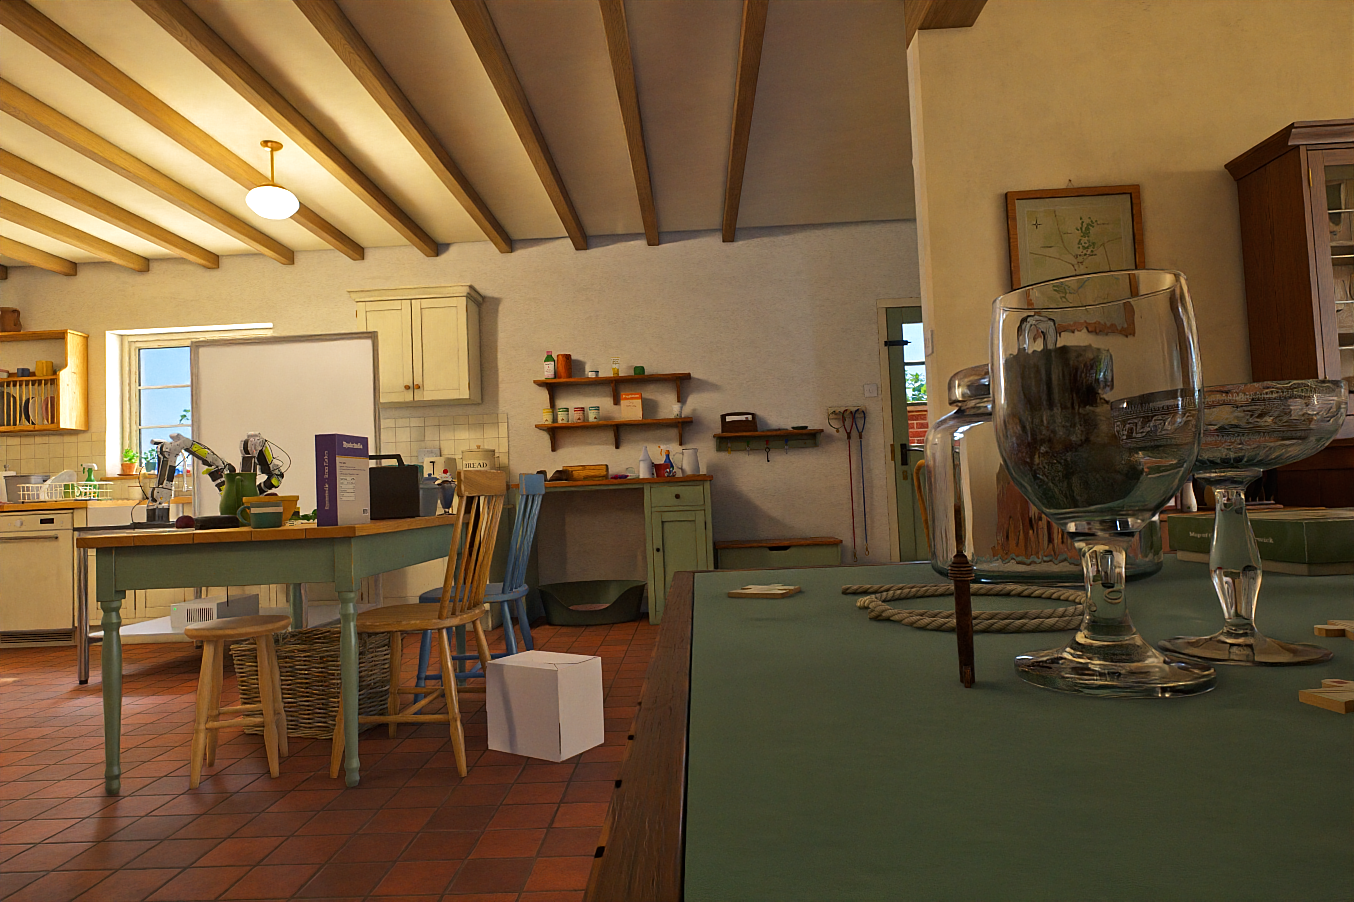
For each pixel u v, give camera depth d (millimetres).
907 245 5670
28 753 2844
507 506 5401
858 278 5671
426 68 3440
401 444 5713
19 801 2362
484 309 5748
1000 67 2928
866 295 5663
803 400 5644
